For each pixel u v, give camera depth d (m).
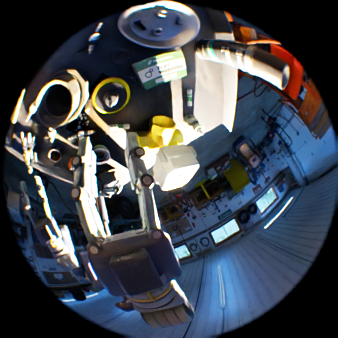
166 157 0.206
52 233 0.111
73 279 0.928
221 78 0.208
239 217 4.235
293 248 0.720
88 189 0.084
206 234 4.697
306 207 1.205
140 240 0.080
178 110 0.273
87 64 0.071
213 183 5.055
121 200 2.300
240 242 3.575
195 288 1.922
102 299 1.246
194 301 1.244
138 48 0.092
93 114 0.170
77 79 0.066
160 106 0.240
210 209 5.079
